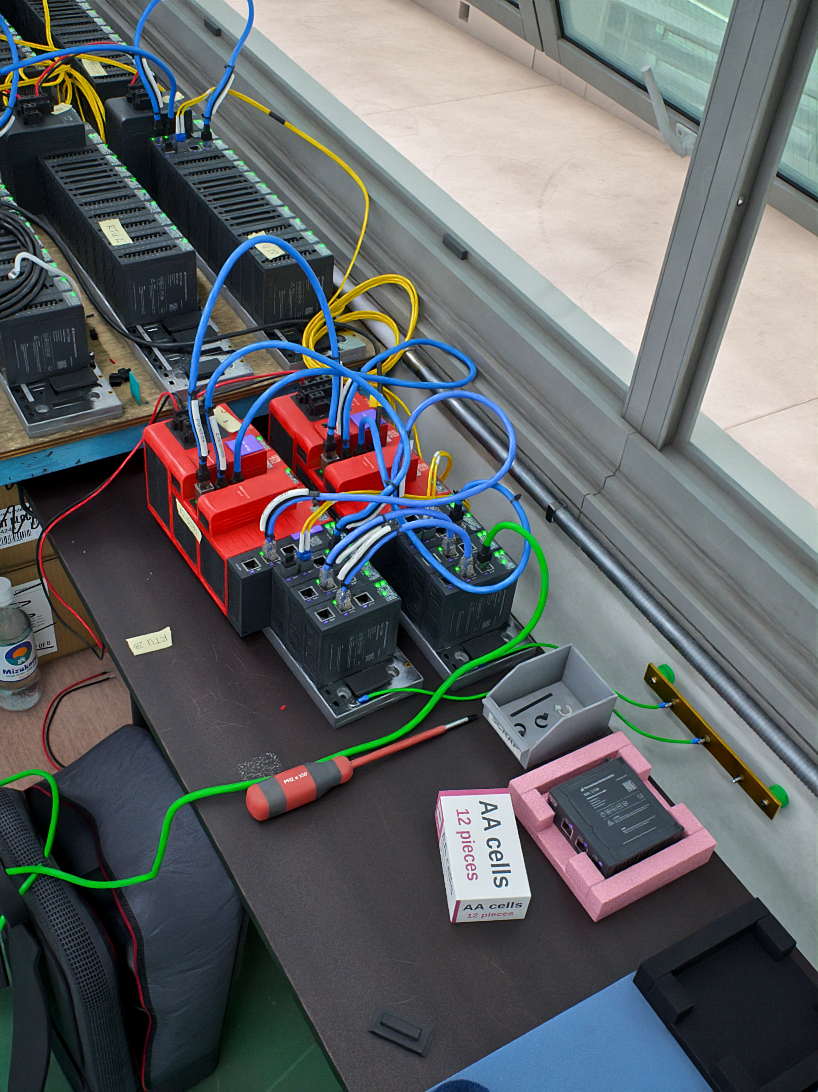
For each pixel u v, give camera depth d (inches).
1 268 53.71
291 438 52.86
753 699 43.95
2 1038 64.69
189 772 45.29
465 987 40.18
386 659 49.29
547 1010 39.88
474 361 55.53
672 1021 39.28
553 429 51.62
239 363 56.06
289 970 40.03
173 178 62.64
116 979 52.34
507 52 134.06
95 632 70.24
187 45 74.89
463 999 39.88
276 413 53.38
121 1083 57.11
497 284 55.83
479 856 42.11
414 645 51.00
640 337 88.23
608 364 57.19
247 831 43.69
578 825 43.17
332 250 62.56
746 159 39.63
